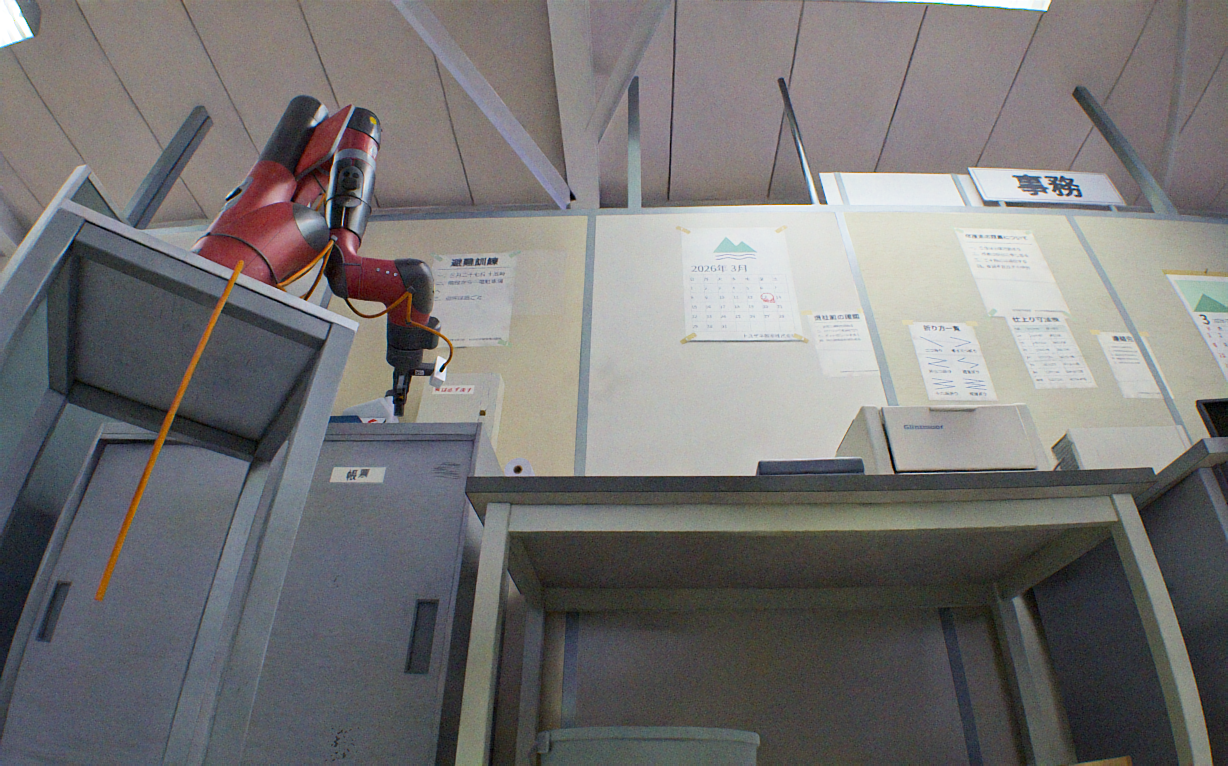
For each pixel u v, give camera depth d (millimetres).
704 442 1777
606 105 2777
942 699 1373
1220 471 946
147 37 2647
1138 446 1458
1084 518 1032
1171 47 2553
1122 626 1137
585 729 619
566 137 2923
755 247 2200
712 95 2946
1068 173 2413
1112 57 2643
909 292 2062
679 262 2178
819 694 1398
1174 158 2841
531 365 1954
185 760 811
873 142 3127
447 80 2896
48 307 741
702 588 1482
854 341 1955
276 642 1078
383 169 3314
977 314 1999
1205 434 1712
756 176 3324
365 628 1090
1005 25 2580
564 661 1462
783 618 1499
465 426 1309
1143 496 1082
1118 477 1020
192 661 875
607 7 2612
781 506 1074
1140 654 1079
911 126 3039
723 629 1491
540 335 2020
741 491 1041
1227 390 1793
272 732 993
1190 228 2211
